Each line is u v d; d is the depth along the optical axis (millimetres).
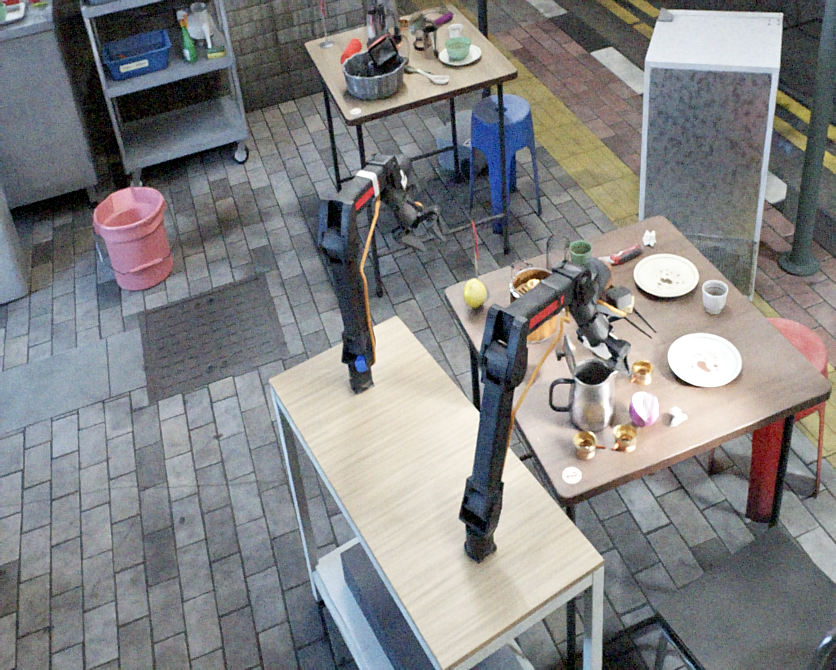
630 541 2893
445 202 4524
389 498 2068
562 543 1925
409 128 5151
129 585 2976
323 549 3001
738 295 2466
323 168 4915
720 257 3642
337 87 3730
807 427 3168
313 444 2222
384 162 2256
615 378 2134
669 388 2229
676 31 3509
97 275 4373
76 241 4626
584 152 4755
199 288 4195
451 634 1791
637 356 2328
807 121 4730
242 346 3848
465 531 1906
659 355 2321
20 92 4416
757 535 2859
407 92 3625
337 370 2418
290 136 5237
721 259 3632
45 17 4331
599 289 1967
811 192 3646
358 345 2290
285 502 3169
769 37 3381
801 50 5345
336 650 2714
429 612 1834
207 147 4906
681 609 2115
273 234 4475
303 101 5565
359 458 2171
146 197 4300
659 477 3074
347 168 4892
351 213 2097
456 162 4584
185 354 3849
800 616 2069
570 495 2014
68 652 2810
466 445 2165
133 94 5243
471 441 2173
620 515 2975
